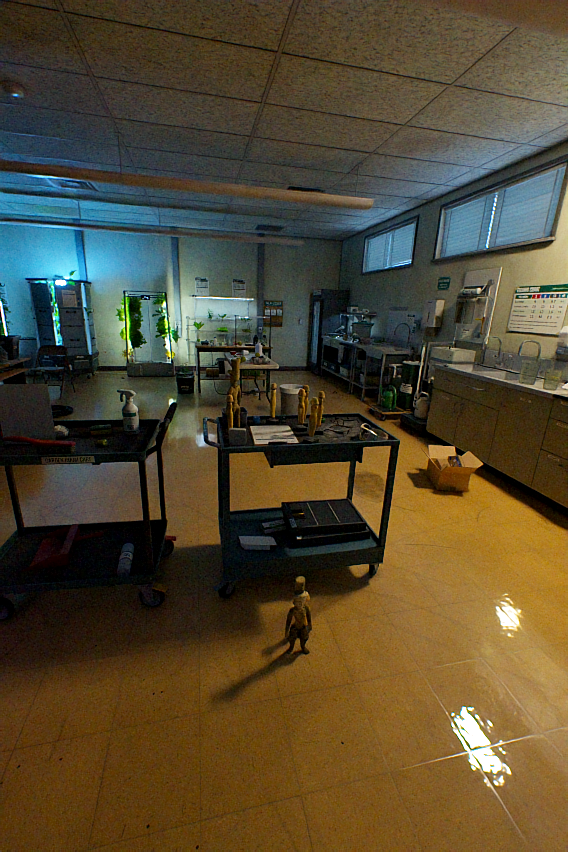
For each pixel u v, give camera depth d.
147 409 5.225
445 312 4.939
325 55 2.283
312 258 8.257
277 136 3.386
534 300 3.625
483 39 2.103
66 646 1.605
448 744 1.292
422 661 1.596
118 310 7.164
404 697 1.444
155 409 5.239
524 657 1.632
